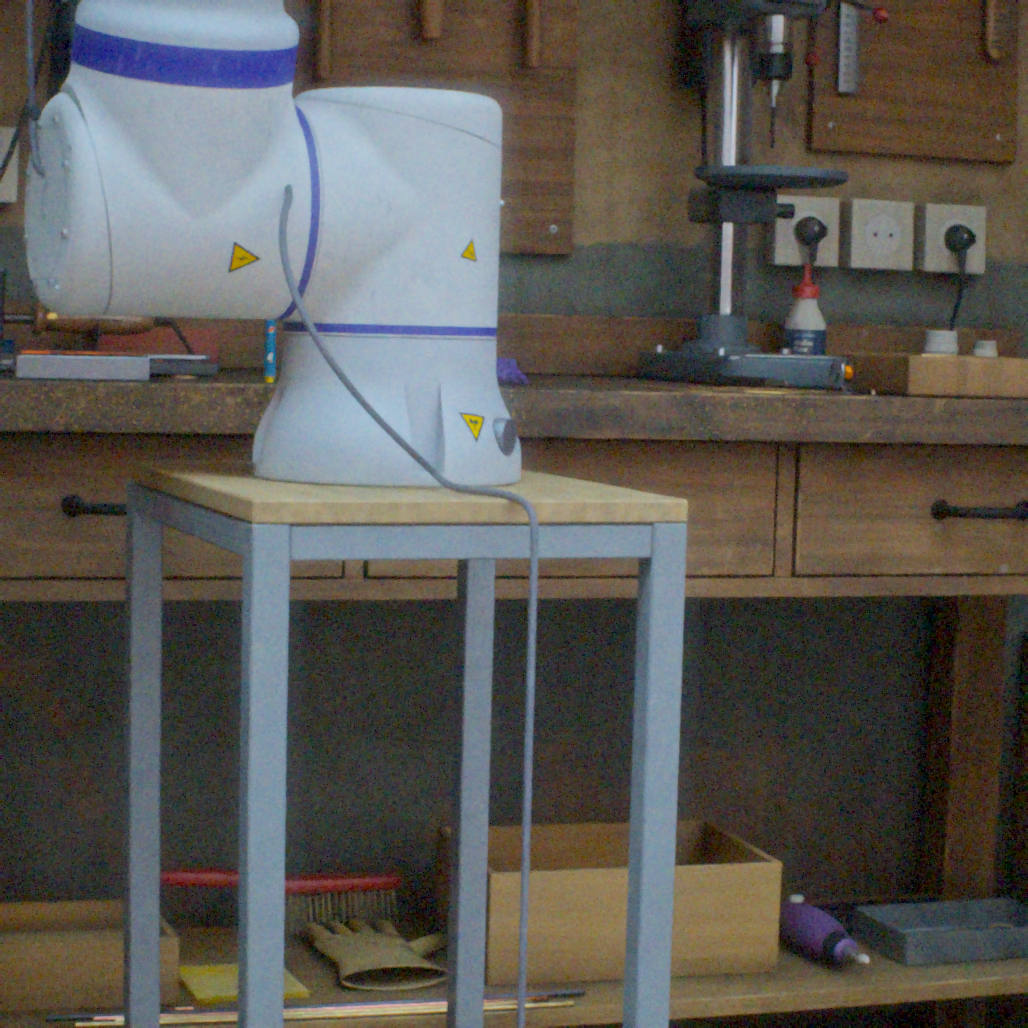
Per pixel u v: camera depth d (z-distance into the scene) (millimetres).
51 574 2226
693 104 2959
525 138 2882
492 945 2549
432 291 1777
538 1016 2471
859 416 2400
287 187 1722
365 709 2898
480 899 2105
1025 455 2509
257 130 1705
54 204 1713
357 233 1752
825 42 2984
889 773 3107
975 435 2439
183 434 2256
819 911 2713
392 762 2913
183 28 1655
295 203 1728
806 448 2436
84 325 2527
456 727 2101
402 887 2929
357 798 2904
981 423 2440
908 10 3014
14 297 2740
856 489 2455
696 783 3030
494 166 1815
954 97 3041
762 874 2622
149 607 1984
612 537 1707
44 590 2230
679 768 3021
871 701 3091
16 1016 2369
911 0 3014
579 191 2926
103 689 2805
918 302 3067
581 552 1700
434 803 2932
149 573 1981
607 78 2925
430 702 2921
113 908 2574
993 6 3021
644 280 2958
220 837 2859
